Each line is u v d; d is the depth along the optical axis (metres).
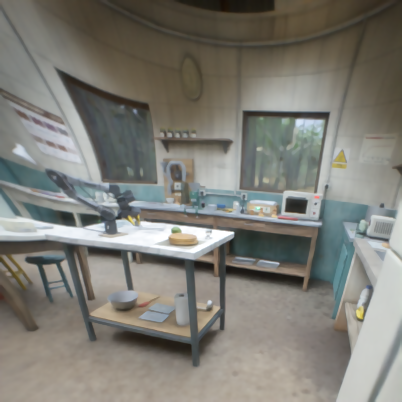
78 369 1.728
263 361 1.966
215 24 2.775
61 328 2.150
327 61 2.639
